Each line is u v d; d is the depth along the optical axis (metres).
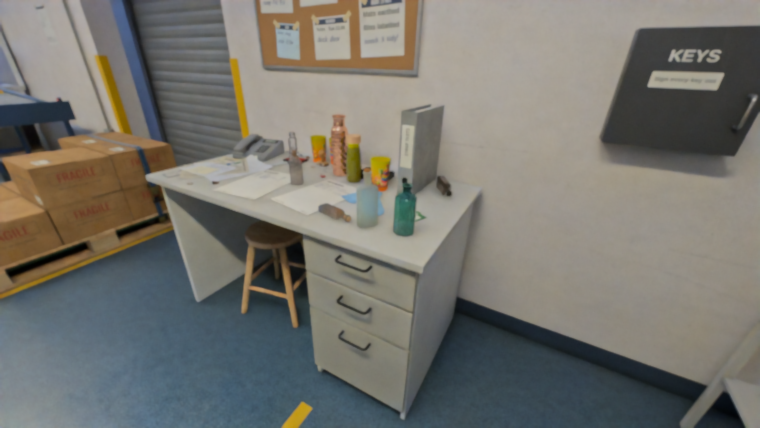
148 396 1.206
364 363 1.106
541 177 1.210
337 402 1.204
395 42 1.274
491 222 1.380
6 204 1.847
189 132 2.832
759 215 0.949
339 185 1.282
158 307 1.639
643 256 1.142
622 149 1.053
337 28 1.375
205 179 1.314
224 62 2.306
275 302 1.696
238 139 2.524
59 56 2.789
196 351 1.398
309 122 1.672
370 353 1.066
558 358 1.414
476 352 1.432
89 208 1.961
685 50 0.834
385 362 1.044
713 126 0.862
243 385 1.257
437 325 1.280
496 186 1.309
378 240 0.894
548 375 1.334
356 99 1.479
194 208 1.532
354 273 0.952
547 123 1.132
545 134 1.148
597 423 1.157
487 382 1.297
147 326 1.521
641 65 0.887
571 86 1.056
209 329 1.514
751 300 1.036
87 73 2.656
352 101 1.494
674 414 1.195
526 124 1.166
